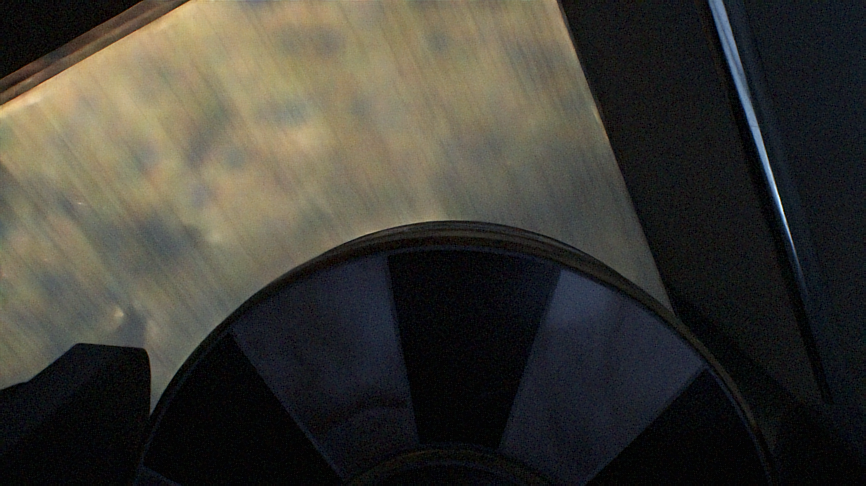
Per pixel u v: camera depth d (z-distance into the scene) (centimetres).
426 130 20.6
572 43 21.2
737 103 24.9
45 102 17.9
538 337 9.2
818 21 30.3
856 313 40.3
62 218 19.0
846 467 8.8
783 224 27.1
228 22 18.3
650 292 24.6
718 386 9.4
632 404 9.2
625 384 9.2
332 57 19.2
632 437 9.2
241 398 9.4
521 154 21.6
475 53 20.2
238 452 9.4
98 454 9.1
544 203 22.4
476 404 9.1
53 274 19.4
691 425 9.3
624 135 56.7
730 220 48.1
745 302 53.4
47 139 18.2
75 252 19.4
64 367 9.3
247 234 20.4
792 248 27.5
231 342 9.5
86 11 84.6
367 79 19.7
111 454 9.5
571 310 9.2
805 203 38.8
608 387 9.2
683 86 43.8
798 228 27.2
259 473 9.4
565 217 22.7
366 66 19.6
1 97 18.0
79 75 17.9
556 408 9.1
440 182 21.3
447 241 9.3
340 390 9.2
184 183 19.4
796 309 29.2
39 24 83.9
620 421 9.2
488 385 9.1
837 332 29.7
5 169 18.2
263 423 9.3
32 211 18.7
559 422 9.1
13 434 7.7
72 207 18.9
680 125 47.1
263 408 9.4
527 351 9.2
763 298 50.2
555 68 20.9
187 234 19.9
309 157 20.0
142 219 19.5
